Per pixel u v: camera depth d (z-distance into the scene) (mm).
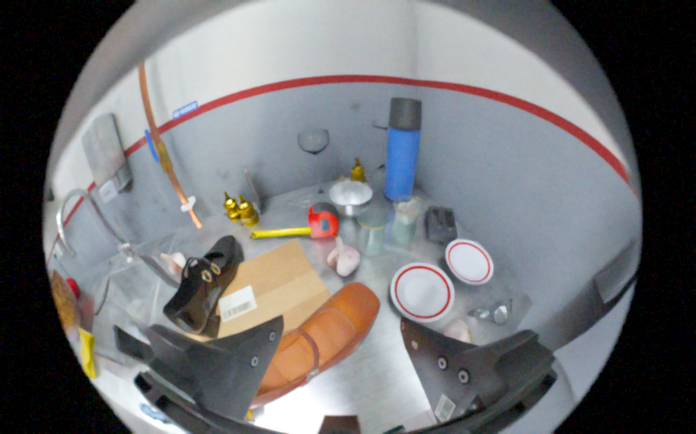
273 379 149
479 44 195
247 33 225
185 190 396
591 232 98
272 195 530
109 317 177
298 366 174
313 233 375
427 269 285
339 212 403
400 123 322
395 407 137
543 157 191
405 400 143
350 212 391
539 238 237
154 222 389
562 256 174
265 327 82
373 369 185
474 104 307
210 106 306
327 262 333
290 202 489
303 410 139
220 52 230
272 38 259
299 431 112
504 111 240
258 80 318
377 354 201
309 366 178
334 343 209
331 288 290
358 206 382
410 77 430
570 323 115
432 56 339
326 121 451
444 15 209
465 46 231
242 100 334
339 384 171
